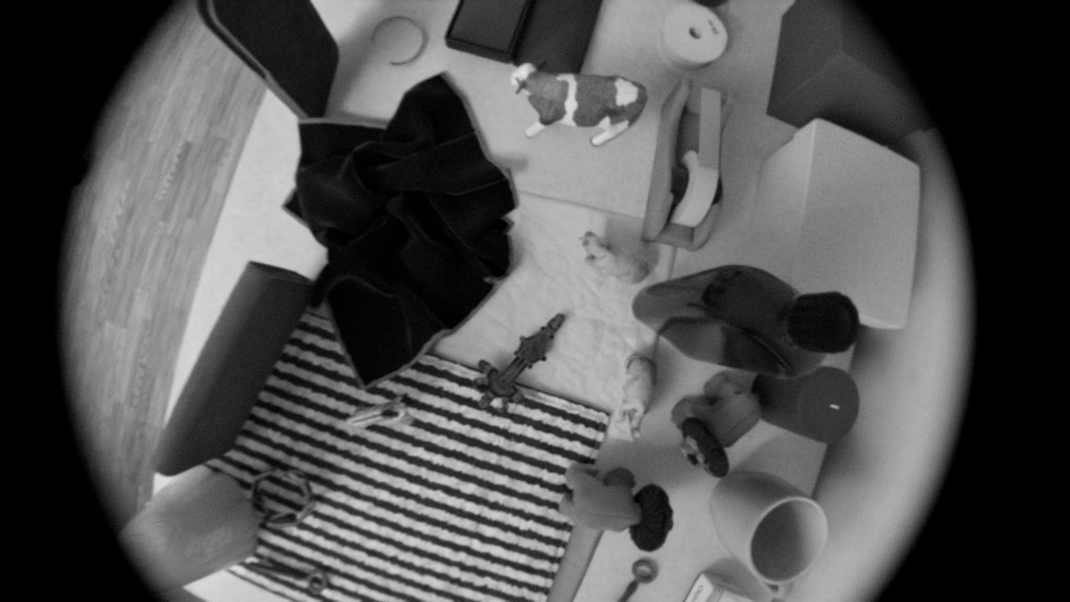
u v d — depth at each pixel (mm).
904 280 314
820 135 316
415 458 387
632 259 373
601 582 390
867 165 317
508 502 387
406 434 388
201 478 365
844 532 357
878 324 325
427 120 383
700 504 394
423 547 384
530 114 404
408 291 383
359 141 394
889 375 366
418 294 393
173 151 1140
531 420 390
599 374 397
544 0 405
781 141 408
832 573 350
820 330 186
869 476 352
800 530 341
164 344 1121
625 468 394
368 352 388
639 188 403
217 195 1138
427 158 375
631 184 403
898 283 314
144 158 1137
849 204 315
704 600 362
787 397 340
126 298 1123
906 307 313
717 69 409
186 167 1139
